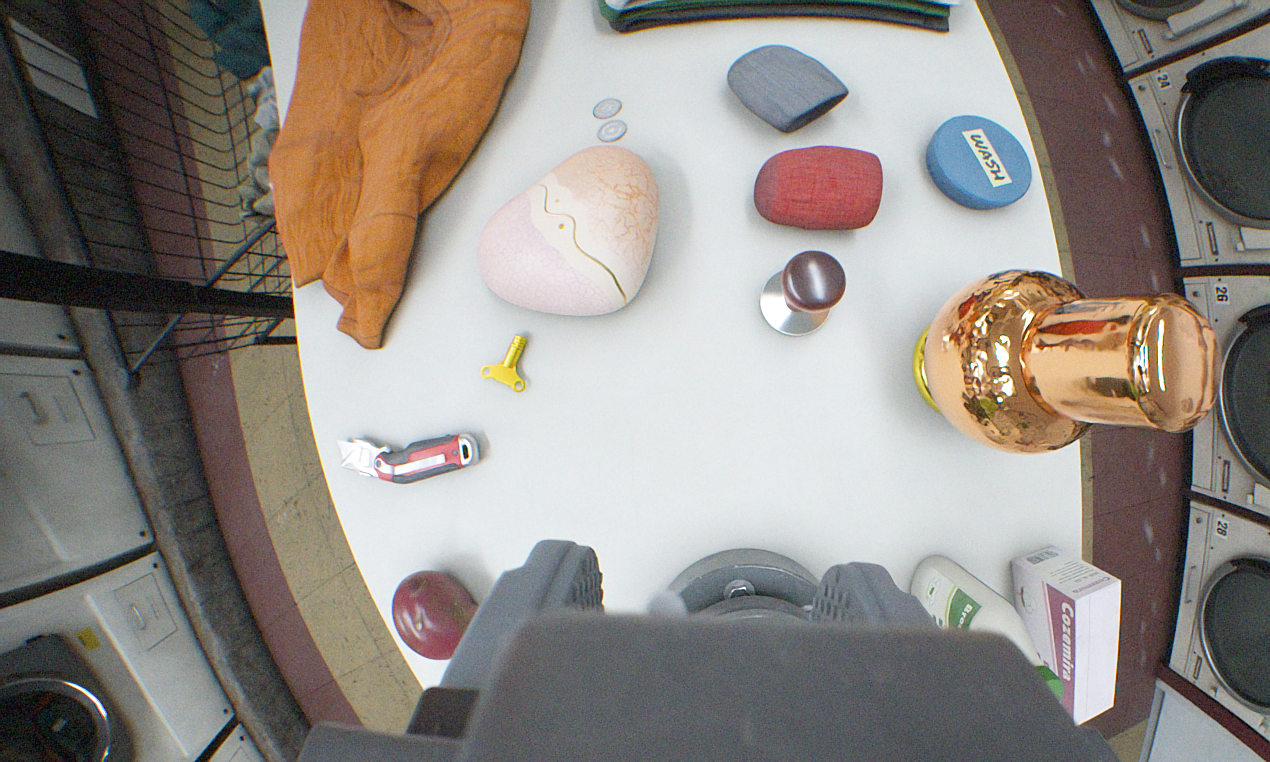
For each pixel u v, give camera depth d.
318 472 0.784
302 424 0.698
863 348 0.371
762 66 0.196
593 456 0.349
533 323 0.287
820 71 0.207
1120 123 0.908
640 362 0.328
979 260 0.356
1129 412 0.206
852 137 0.280
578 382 0.320
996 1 0.598
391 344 0.244
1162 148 0.877
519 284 0.233
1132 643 1.919
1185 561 1.713
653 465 0.367
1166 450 1.534
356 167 0.118
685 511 0.391
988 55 0.243
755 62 0.194
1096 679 0.462
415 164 0.136
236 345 0.430
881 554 0.459
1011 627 0.352
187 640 0.480
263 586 0.795
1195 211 0.951
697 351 0.338
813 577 0.434
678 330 0.326
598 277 0.248
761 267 0.320
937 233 0.337
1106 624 0.431
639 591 0.409
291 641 0.910
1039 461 0.461
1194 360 0.177
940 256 0.348
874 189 0.266
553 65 0.161
